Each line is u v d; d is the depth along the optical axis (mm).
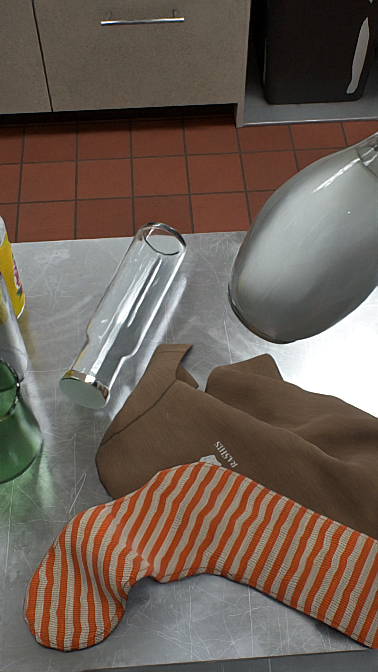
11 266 736
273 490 661
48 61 2030
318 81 2249
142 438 688
